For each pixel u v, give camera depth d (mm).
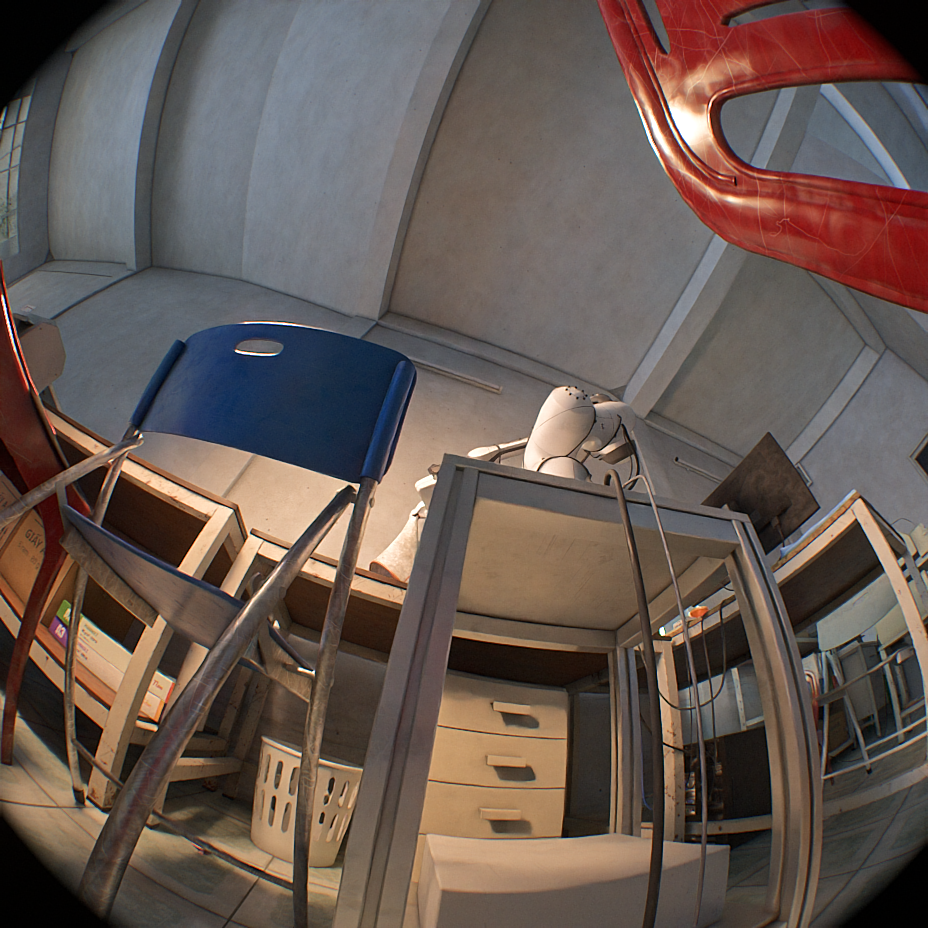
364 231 2564
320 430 382
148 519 815
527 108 1916
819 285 2280
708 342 3076
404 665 208
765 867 202
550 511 338
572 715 1185
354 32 1288
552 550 443
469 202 2565
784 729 181
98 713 252
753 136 1553
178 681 428
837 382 2911
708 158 118
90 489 808
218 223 2655
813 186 68
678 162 141
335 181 2301
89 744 293
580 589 505
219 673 146
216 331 428
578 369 3548
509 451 986
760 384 3238
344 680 1106
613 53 1389
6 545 354
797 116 1066
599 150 2086
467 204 2579
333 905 229
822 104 889
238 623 180
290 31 1205
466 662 1109
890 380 2094
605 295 2982
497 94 1849
